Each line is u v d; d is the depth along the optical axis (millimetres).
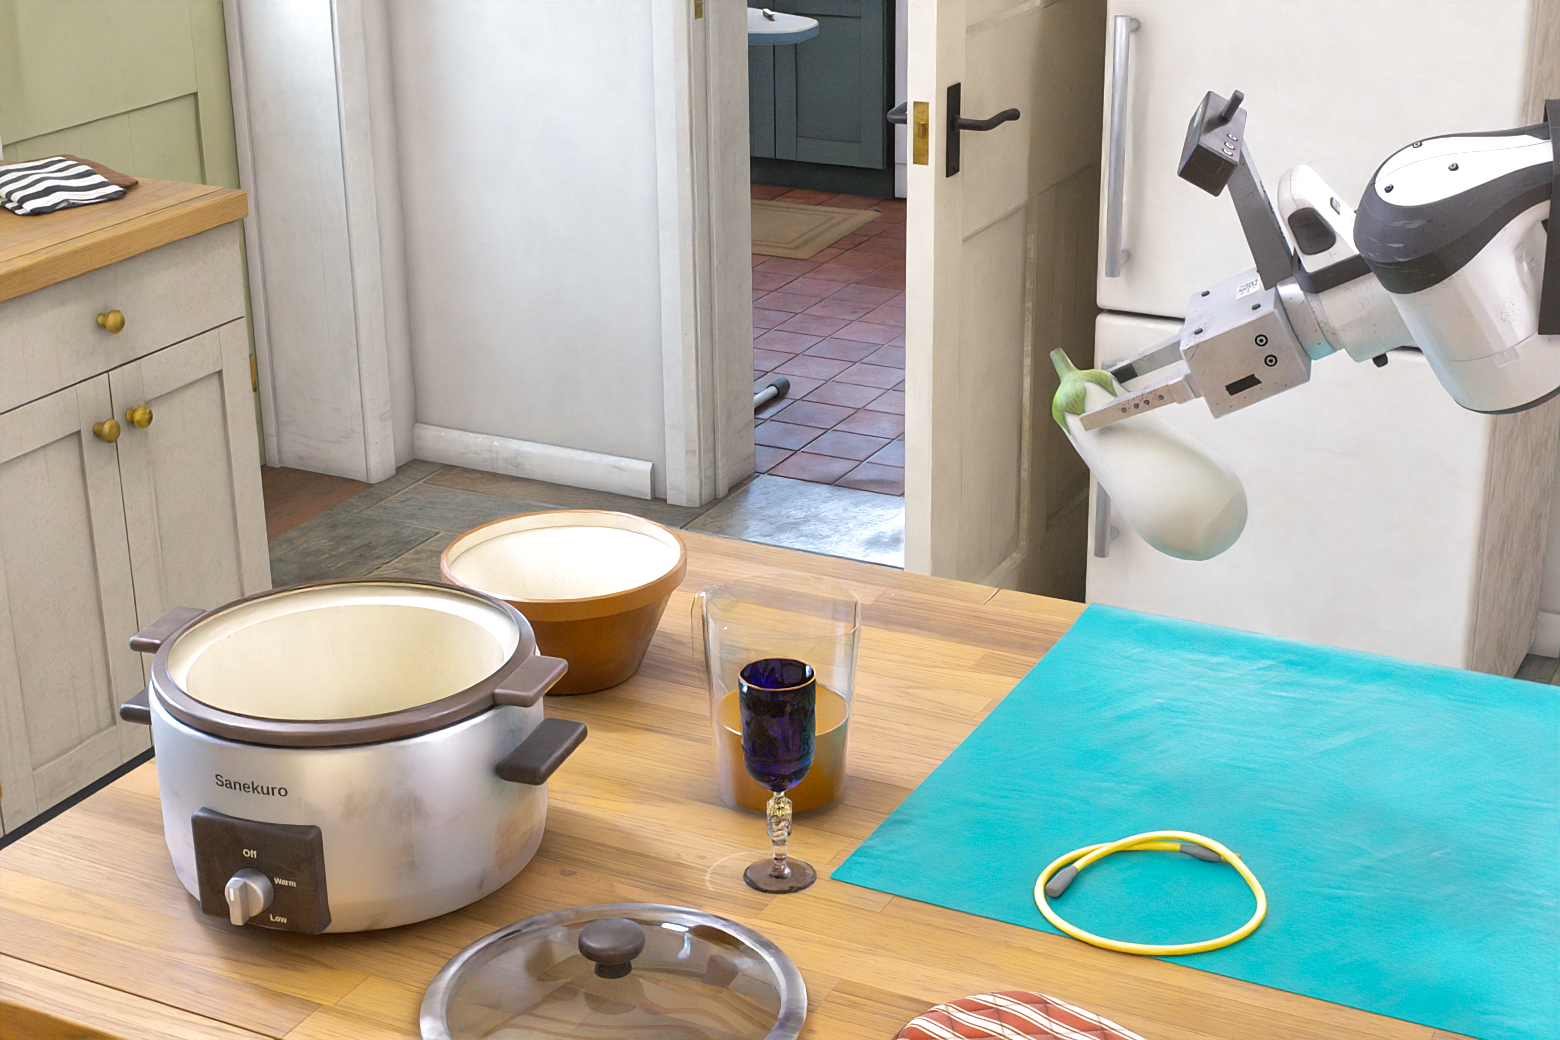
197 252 3555
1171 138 3501
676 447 4864
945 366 3577
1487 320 1417
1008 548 3967
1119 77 3443
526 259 4909
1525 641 4044
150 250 3464
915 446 3591
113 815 1771
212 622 1708
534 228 4875
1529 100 3318
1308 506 3590
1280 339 1542
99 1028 1510
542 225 4863
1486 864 1676
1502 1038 1477
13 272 3203
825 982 1548
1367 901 1632
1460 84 3287
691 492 4889
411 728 1543
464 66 4824
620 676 1960
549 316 4929
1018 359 3859
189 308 3558
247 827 1552
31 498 3339
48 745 3447
